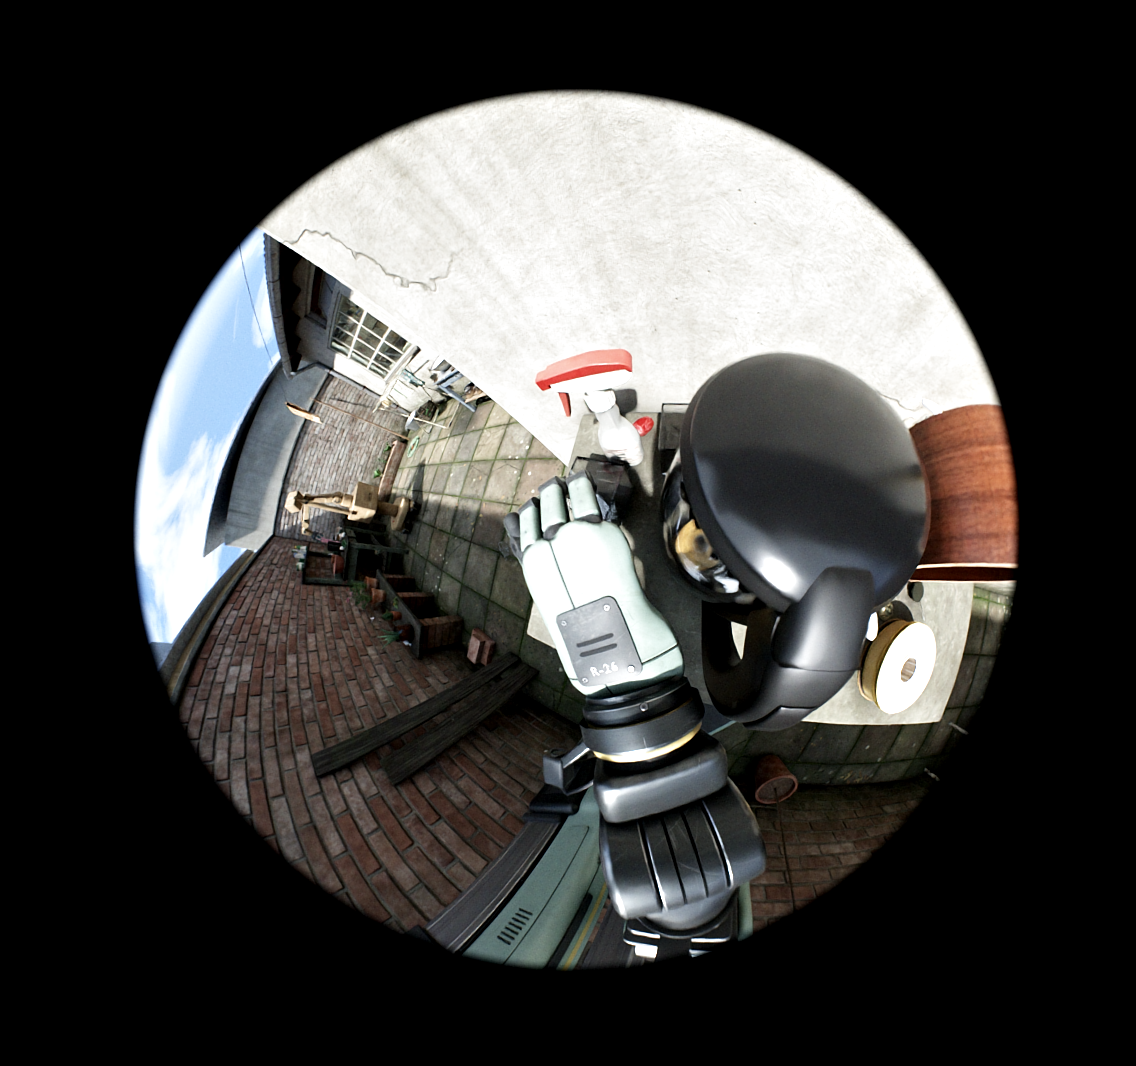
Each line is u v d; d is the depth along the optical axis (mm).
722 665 110
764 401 53
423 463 2609
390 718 578
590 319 187
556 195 51
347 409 2222
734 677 80
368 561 2609
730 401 61
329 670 651
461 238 83
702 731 71
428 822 254
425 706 730
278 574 1000
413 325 192
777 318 102
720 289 105
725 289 103
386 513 2067
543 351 253
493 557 1597
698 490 69
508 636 1412
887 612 109
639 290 136
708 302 124
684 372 230
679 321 159
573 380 180
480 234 82
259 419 1171
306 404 1934
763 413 53
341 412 2142
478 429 2071
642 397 311
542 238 92
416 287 130
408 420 3109
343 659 794
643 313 163
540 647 1285
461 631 1633
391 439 3147
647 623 90
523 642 1347
